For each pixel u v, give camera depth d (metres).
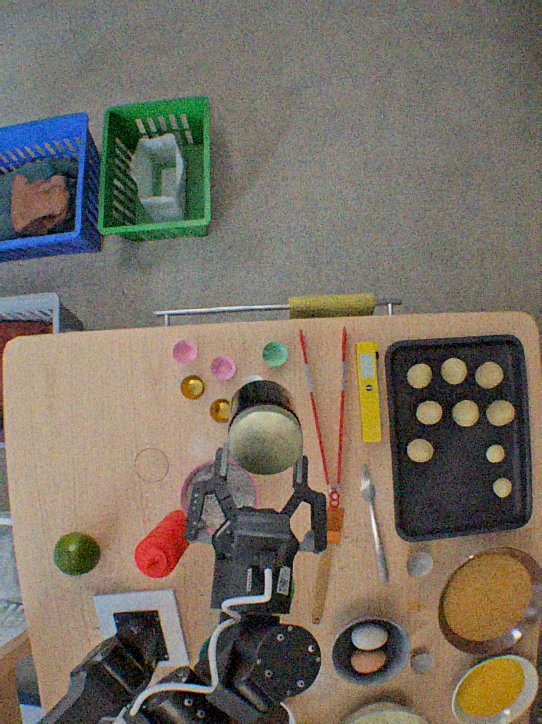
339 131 1.537
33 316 1.388
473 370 0.740
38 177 1.433
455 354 0.742
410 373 0.714
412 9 1.567
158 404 0.741
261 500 0.732
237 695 0.315
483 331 0.745
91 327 1.504
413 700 0.712
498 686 0.692
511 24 1.565
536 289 1.505
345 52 1.555
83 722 0.481
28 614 0.722
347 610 0.722
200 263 1.513
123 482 0.735
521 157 1.531
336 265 1.511
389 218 1.519
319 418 0.739
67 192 1.393
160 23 1.567
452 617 0.693
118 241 1.519
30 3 1.582
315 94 1.545
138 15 1.570
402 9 1.567
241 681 0.317
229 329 0.747
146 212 1.520
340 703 0.712
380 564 0.721
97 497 0.733
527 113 1.541
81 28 1.570
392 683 0.714
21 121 1.548
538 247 1.513
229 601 0.343
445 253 1.512
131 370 0.744
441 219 1.519
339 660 0.682
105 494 0.734
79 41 1.566
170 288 1.509
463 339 0.724
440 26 1.562
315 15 1.565
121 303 1.508
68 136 1.350
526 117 1.540
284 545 0.361
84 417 0.740
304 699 0.713
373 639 0.661
